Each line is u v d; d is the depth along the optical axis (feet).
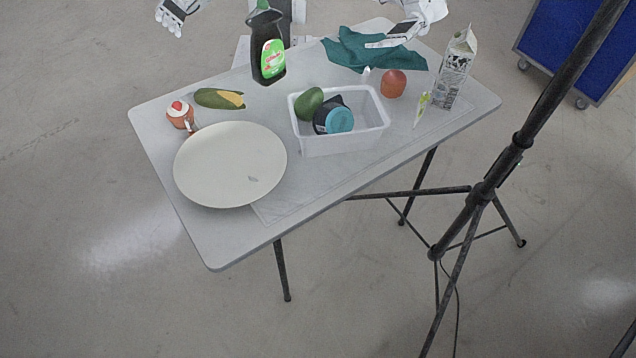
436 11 3.250
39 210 5.256
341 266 4.952
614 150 6.528
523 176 6.042
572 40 6.441
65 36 8.169
